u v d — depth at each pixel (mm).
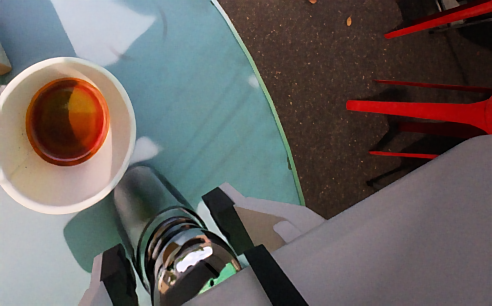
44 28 147
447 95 1396
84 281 133
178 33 170
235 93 175
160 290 70
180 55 168
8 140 88
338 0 1279
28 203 75
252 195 167
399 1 1407
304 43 1177
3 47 140
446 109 900
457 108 878
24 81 82
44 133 121
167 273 71
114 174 85
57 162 117
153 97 159
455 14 1089
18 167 87
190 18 174
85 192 86
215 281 68
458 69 1457
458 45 1491
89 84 124
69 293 131
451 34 1489
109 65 154
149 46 163
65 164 117
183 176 156
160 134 156
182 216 94
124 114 93
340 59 1222
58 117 124
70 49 149
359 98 1217
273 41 1130
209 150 163
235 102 174
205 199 91
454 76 1438
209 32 177
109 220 141
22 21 144
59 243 133
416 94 1330
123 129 95
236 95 175
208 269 69
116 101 99
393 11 1380
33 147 113
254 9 1129
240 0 1115
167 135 157
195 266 70
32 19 146
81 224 137
